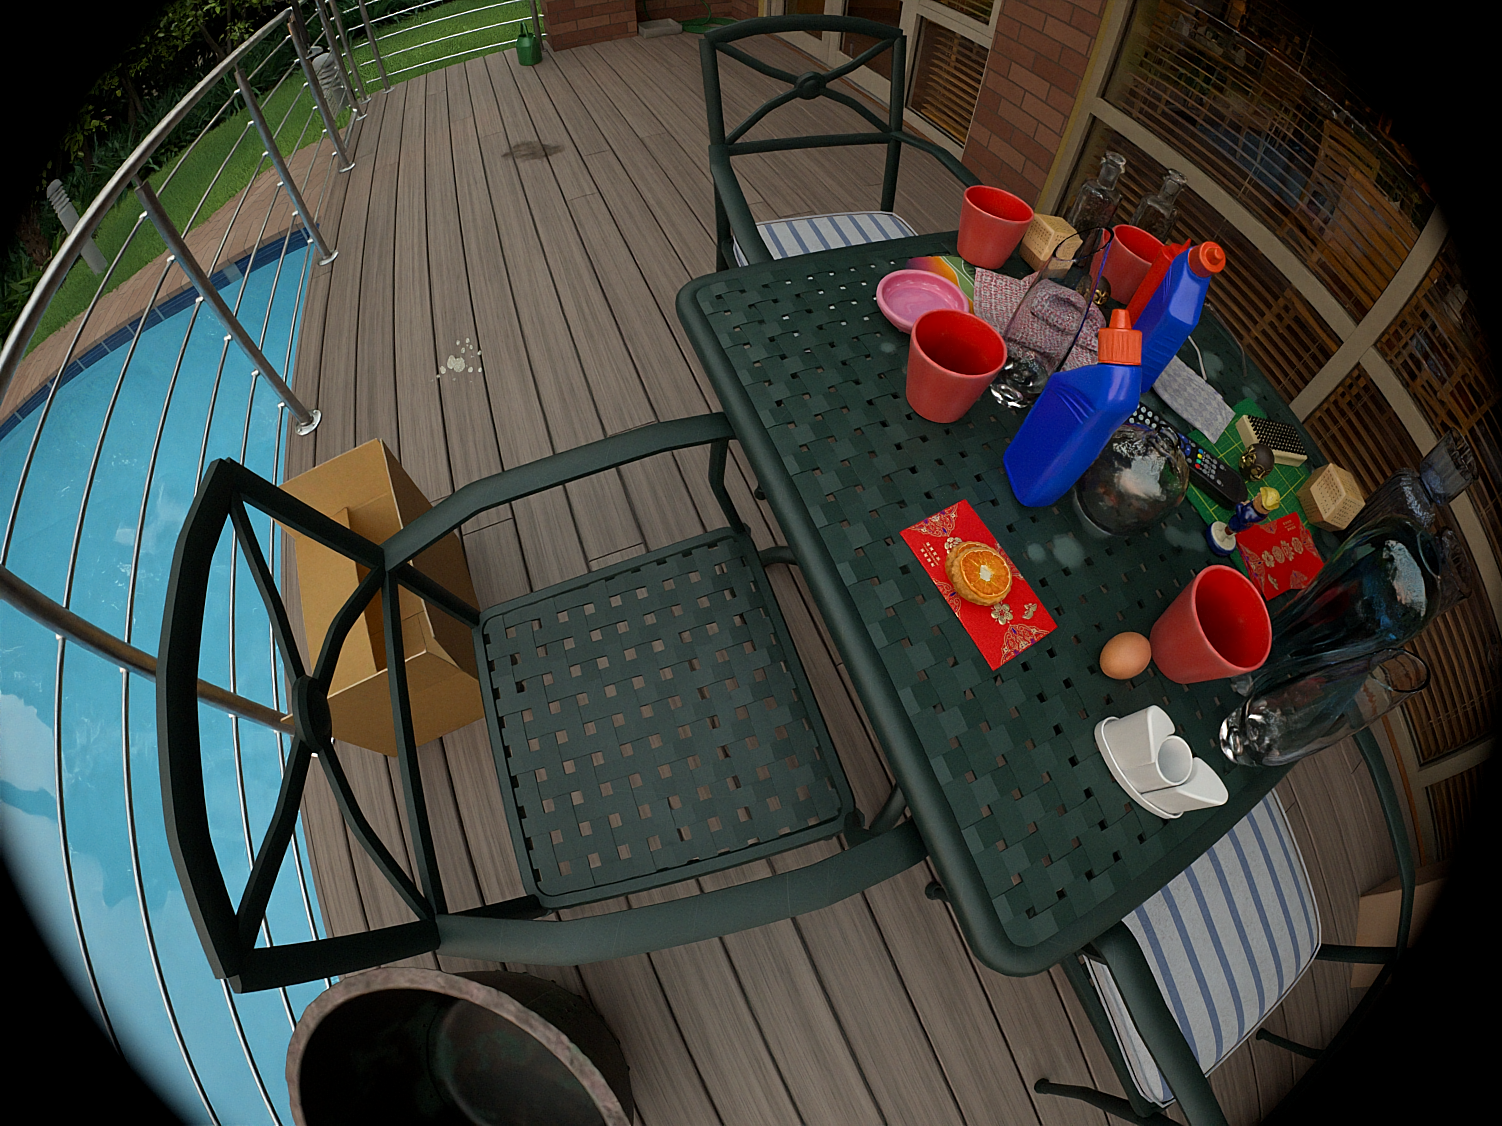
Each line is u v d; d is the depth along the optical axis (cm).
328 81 283.0
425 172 235.1
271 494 49.6
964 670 52.2
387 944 40.4
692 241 195.0
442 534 66.1
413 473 149.9
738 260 123.2
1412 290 75.7
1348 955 46.8
